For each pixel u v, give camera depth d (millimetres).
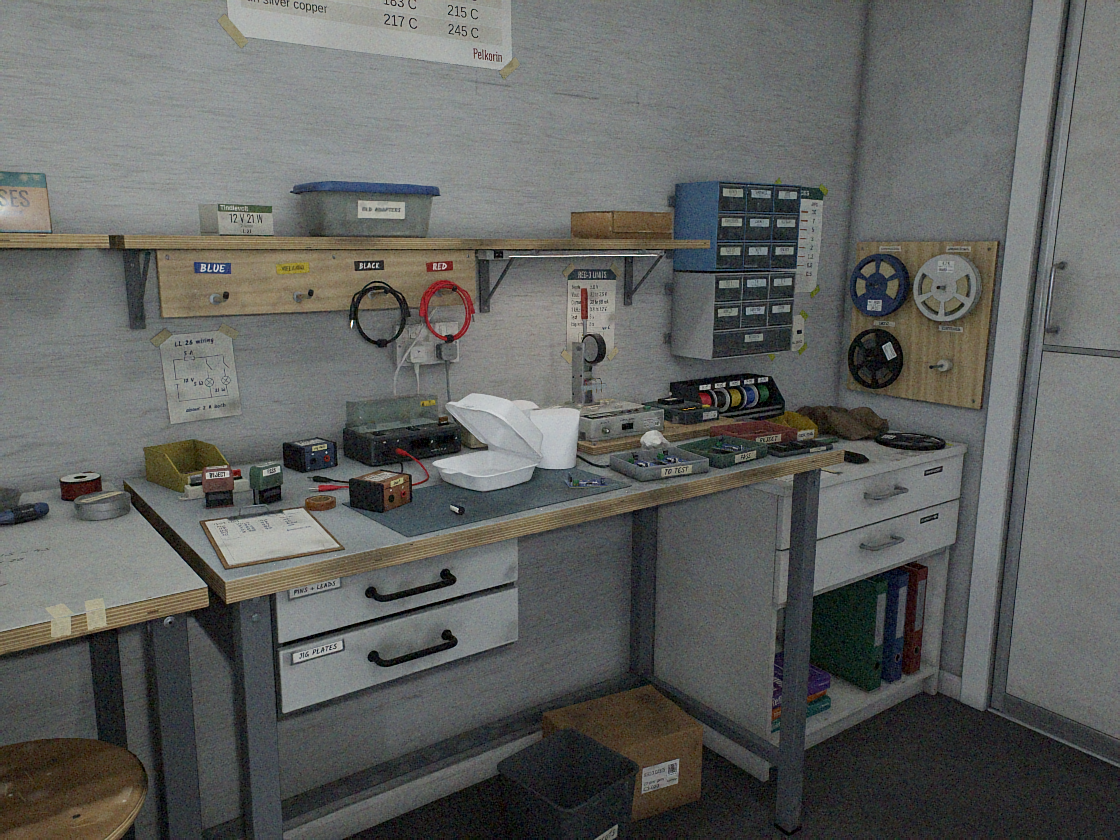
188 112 1565
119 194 1523
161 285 1385
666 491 1540
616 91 2103
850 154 2646
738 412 2344
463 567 1354
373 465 1660
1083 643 2321
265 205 1667
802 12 2428
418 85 1808
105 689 1564
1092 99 2160
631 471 1589
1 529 1305
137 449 1604
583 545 2273
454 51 1842
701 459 1647
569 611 2281
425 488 1513
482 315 1984
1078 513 2291
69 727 1615
